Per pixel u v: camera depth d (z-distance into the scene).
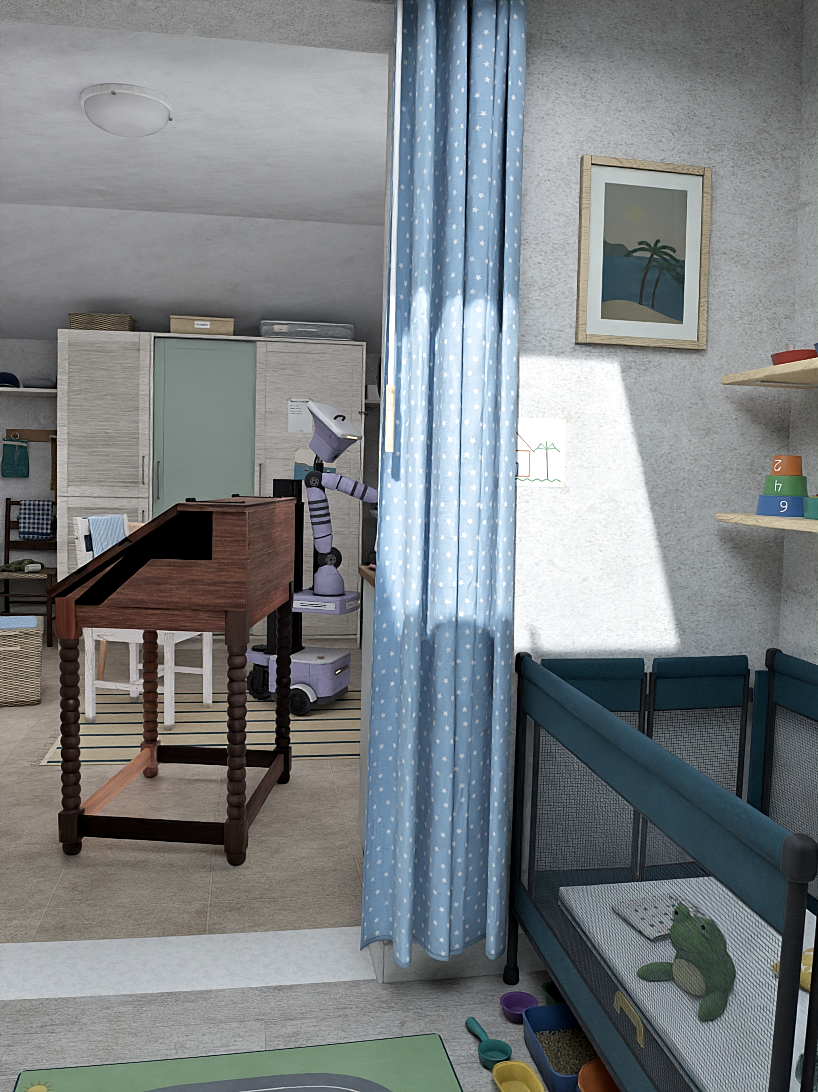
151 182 4.295
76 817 2.566
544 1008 1.791
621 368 1.978
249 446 5.615
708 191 1.962
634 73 1.933
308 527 5.685
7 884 2.385
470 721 1.843
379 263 5.326
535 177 1.913
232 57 2.951
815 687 1.891
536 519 1.970
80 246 5.025
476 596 1.826
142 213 4.802
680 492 2.025
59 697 4.363
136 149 3.841
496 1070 1.635
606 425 1.982
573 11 1.900
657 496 2.015
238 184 4.311
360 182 4.248
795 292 2.038
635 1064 1.342
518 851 1.961
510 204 1.764
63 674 2.545
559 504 1.976
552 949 1.723
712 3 1.953
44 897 2.322
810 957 1.564
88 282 5.339
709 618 2.061
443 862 1.836
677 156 1.965
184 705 4.272
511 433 1.805
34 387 5.613
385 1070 1.669
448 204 1.761
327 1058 1.700
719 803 1.108
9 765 3.346
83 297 5.476
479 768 1.887
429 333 1.761
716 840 1.127
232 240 5.057
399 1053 1.722
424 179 1.725
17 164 4.040
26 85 3.177
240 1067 1.664
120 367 5.378
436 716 1.830
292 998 1.909
